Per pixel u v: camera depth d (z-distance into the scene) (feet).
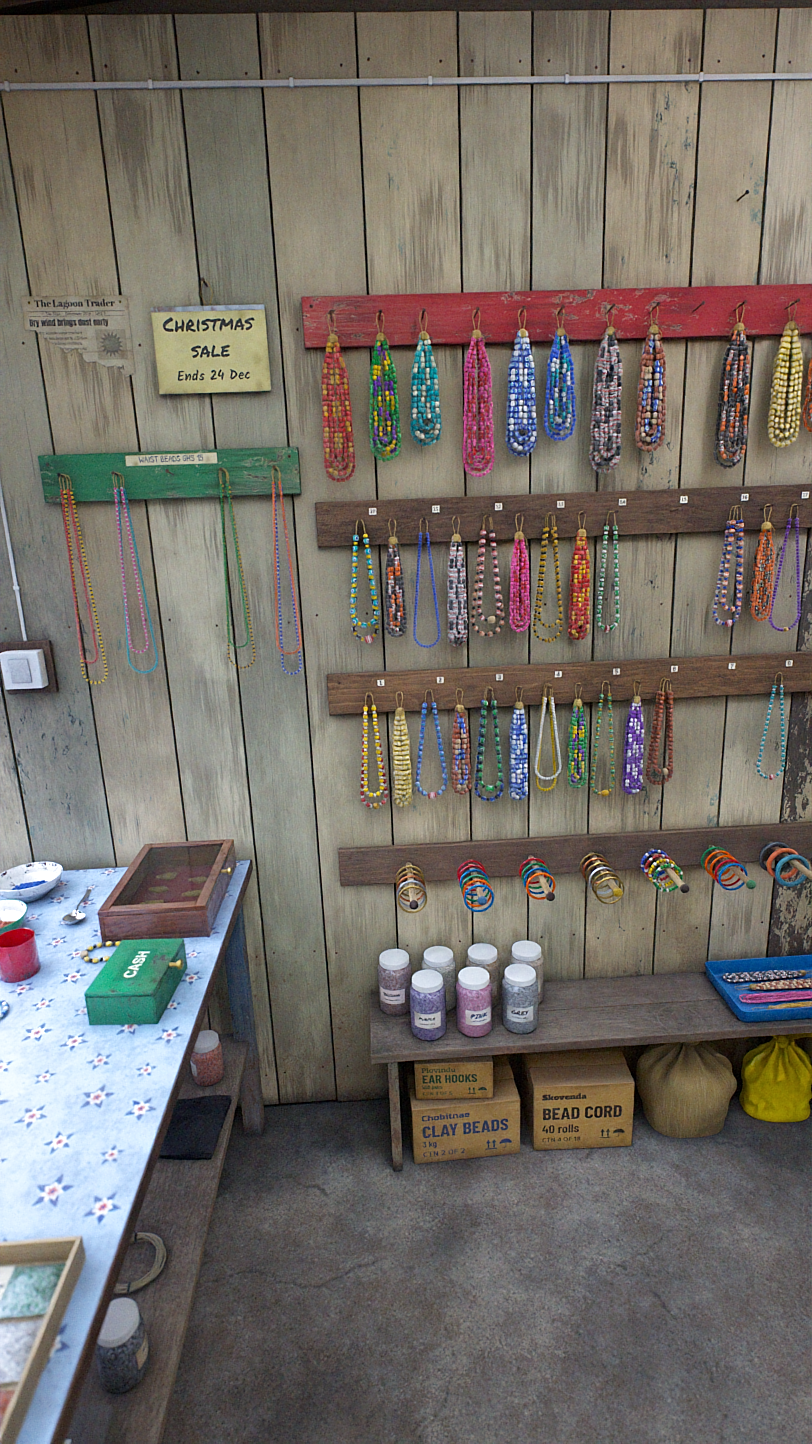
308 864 6.360
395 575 5.591
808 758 6.361
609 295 5.291
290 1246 5.612
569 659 6.026
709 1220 5.689
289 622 5.827
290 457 5.449
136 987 4.176
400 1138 6.142
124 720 5.951
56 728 5.944
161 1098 3.630
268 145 5.005
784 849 6.218
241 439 5.469
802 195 5.255
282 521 5.632
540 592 5.695
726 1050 7.075
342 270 5.219
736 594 5.846
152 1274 4.384
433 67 4.944
